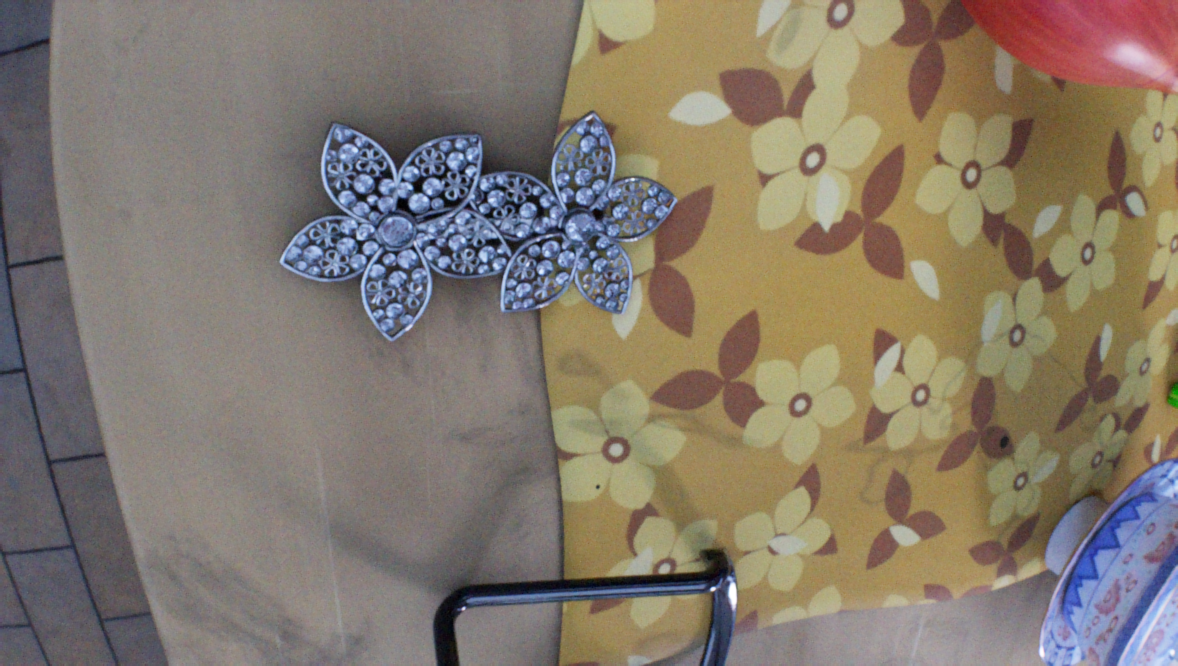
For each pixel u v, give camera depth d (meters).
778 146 0.212
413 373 0.196
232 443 0.185
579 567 0.240
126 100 0.150
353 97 0.168
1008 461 0.306
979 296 0.264
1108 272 0.289
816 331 0.242
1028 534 0.331
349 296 0.183
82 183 0.152
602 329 0.211
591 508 0.233
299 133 0.166
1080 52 0.170
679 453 0.238
